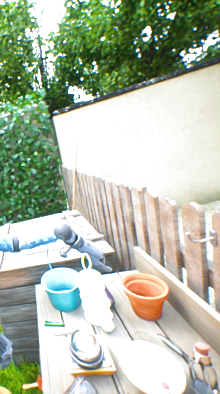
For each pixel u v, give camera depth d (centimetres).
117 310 71.0
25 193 311.9
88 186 172.7
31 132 283.9
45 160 289.8
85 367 51.2
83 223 148.7
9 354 56.1
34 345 130.4
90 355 51.0
